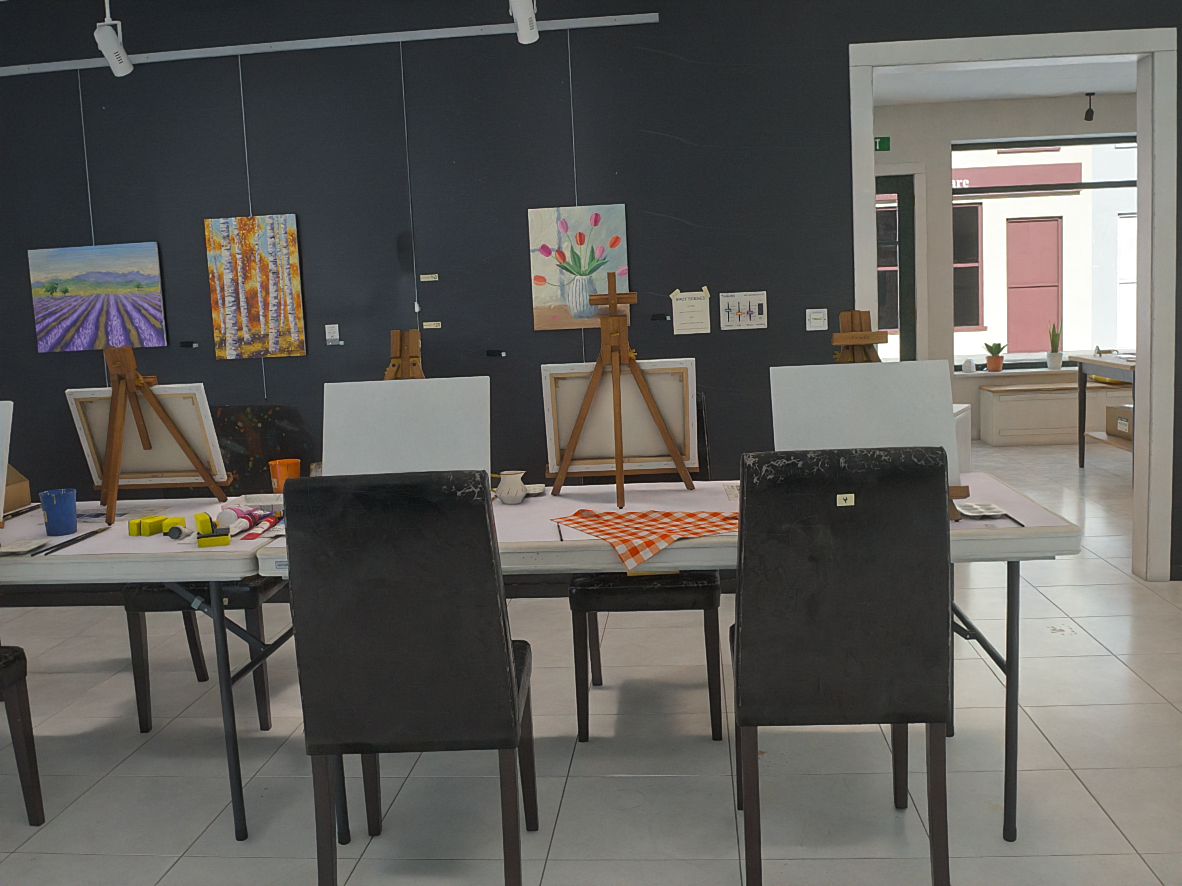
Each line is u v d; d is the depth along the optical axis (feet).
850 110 14.251
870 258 14.449
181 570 8.158
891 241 28.402
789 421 8.062
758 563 6.972
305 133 14.951
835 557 6.907
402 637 6.904
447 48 14.632
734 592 15.222
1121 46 13.814
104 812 9.233
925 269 28.348
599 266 14.724
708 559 7.751
